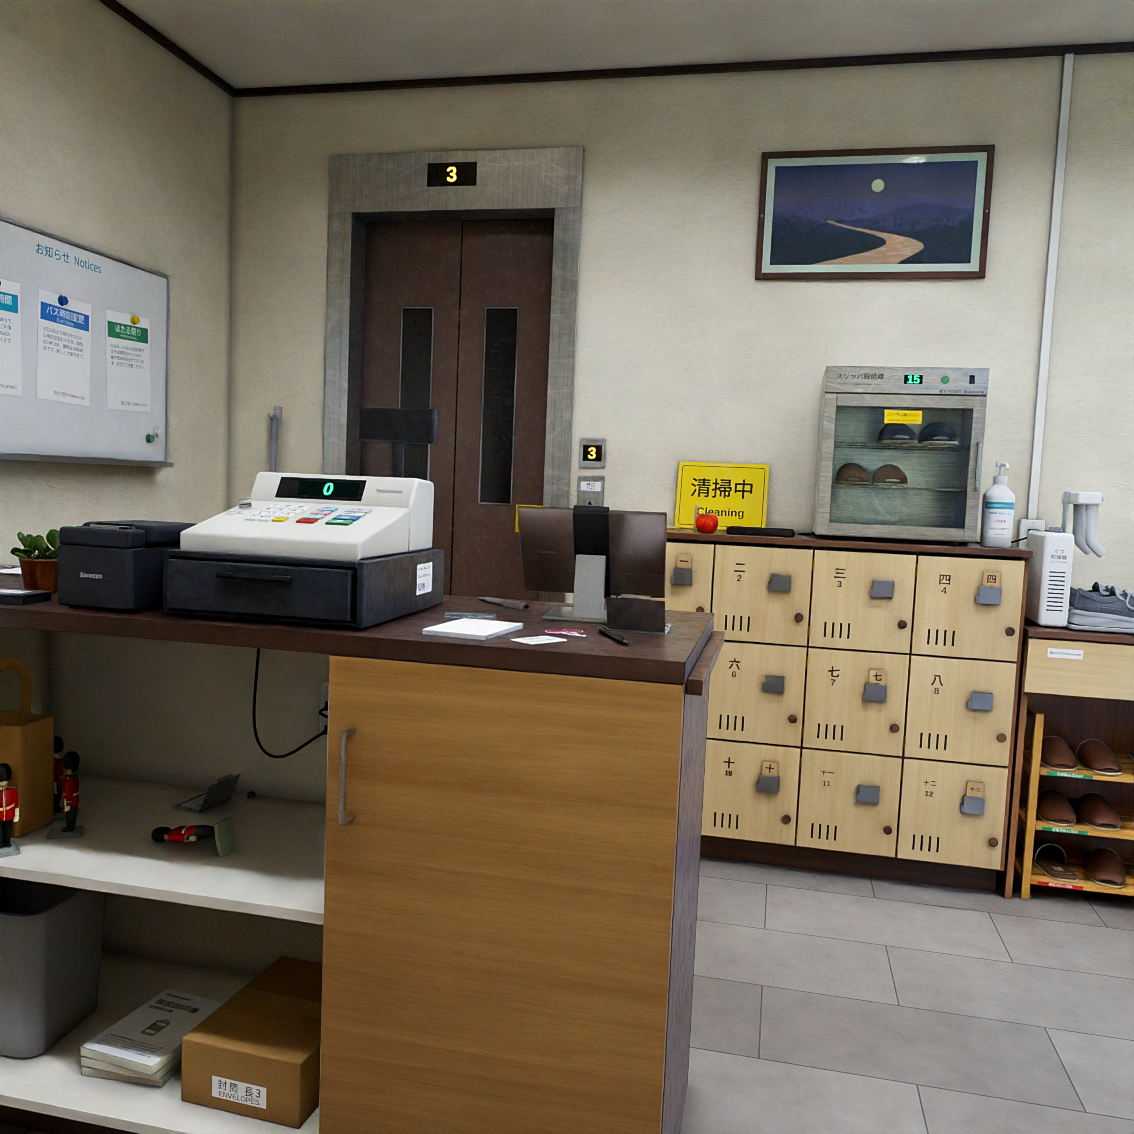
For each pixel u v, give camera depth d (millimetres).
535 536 1661
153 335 3171
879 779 2840
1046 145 2977
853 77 3084
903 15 2790
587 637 1464
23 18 2588
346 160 3462
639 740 1311
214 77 3397
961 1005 2197
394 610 1544
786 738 2890
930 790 2810
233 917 2030
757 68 3127
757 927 2549
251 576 1434
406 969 1411
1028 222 3003
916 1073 1929
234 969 2039
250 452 3638
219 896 1513
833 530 2843
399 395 3609
